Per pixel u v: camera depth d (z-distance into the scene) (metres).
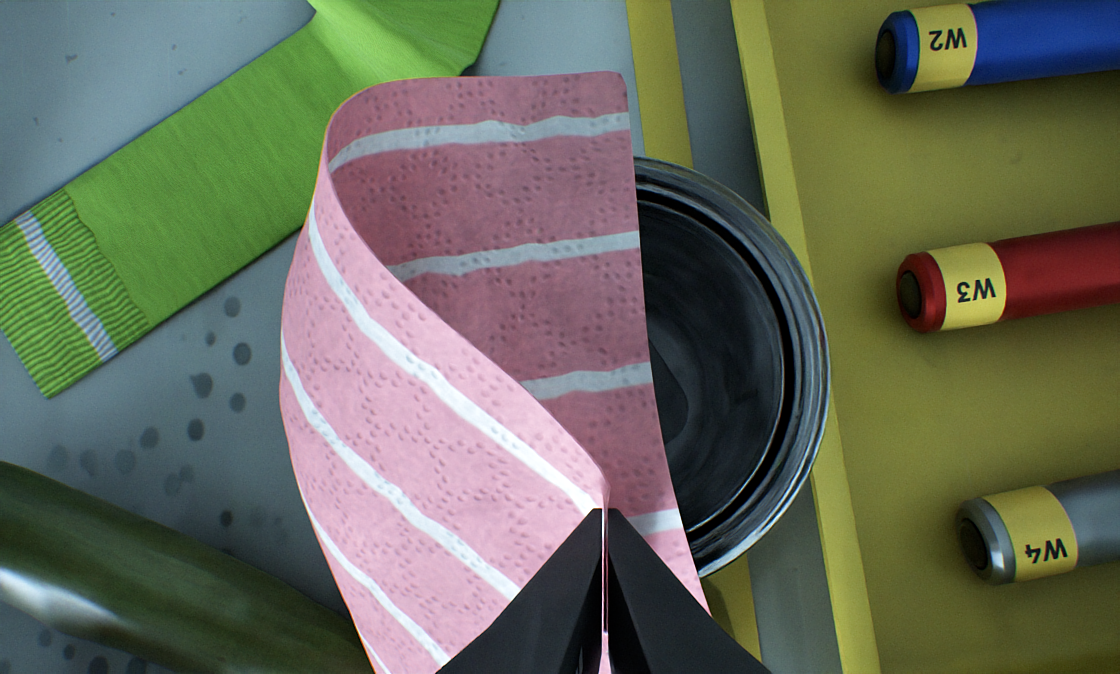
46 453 0.253
